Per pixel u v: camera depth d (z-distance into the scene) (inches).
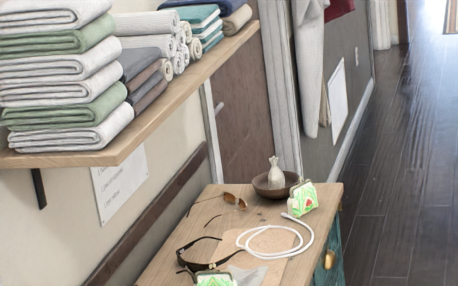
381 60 275.59
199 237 90.06
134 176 84.26
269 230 89.00
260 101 142.26
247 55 135.51
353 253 154.84
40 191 66.90
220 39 85.99
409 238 157.47
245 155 132.97
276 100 147.07
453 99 229.24
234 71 128.53
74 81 57.23
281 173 96.22
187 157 99.40
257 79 140.83
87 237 74.83
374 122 220.10
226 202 97.58
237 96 129.68
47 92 58.44
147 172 87.40
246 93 134.40
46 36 56.83
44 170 68.04
